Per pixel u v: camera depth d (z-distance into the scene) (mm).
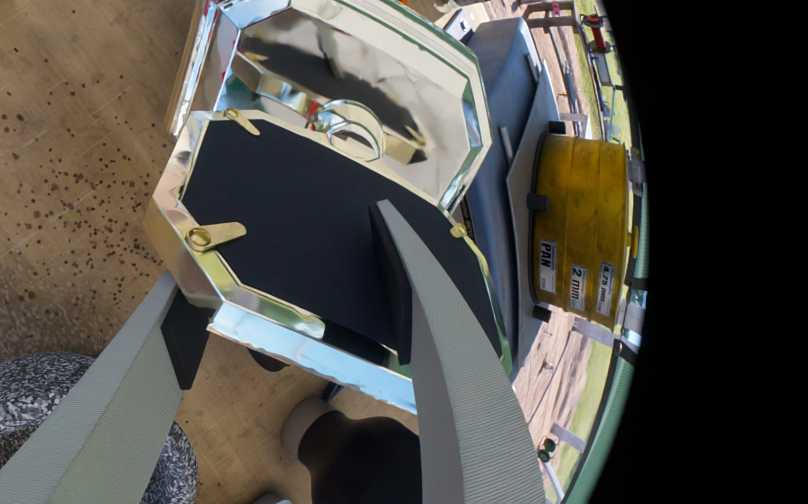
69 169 245
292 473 298
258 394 280
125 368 58
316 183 85
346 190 85
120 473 51
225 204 75
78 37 234
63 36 234
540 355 1587
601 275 91
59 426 51
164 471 187
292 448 271
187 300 74
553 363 1716
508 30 193
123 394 55
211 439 281
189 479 175
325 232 73
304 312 59
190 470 175
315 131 109
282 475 297
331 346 55
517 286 205
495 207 188
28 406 163
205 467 284
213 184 79
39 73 235
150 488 202
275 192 80
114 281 256
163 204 74
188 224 71
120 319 260
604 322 87
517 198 177
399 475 161
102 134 244
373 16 89
